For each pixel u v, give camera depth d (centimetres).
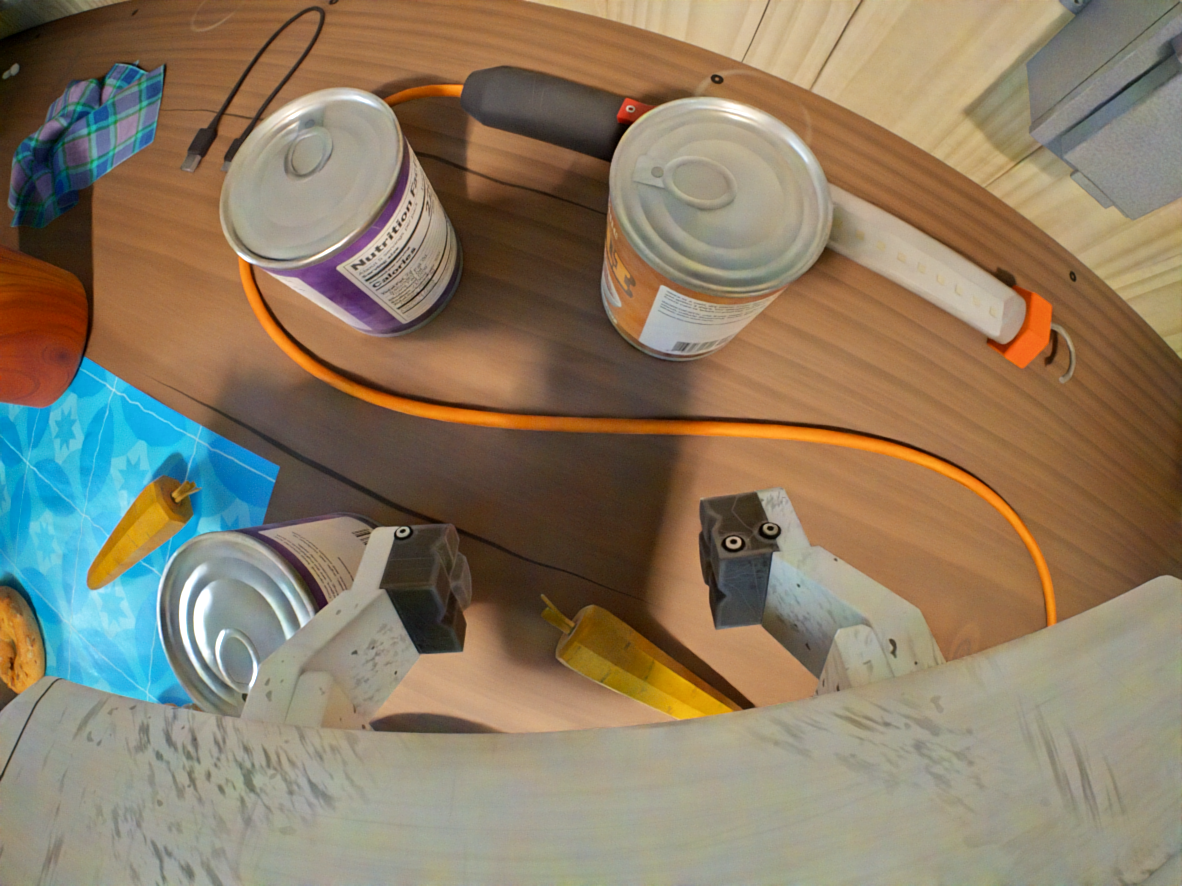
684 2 25.5
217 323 27.6
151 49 28.7
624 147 17.3
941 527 27.5
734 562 8.4
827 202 17.1
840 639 6.6
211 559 16.5
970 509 27.6
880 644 6.4
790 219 17.3
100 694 5.5
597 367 27.7
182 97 28.4
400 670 8.9
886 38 21.8
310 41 28.7
